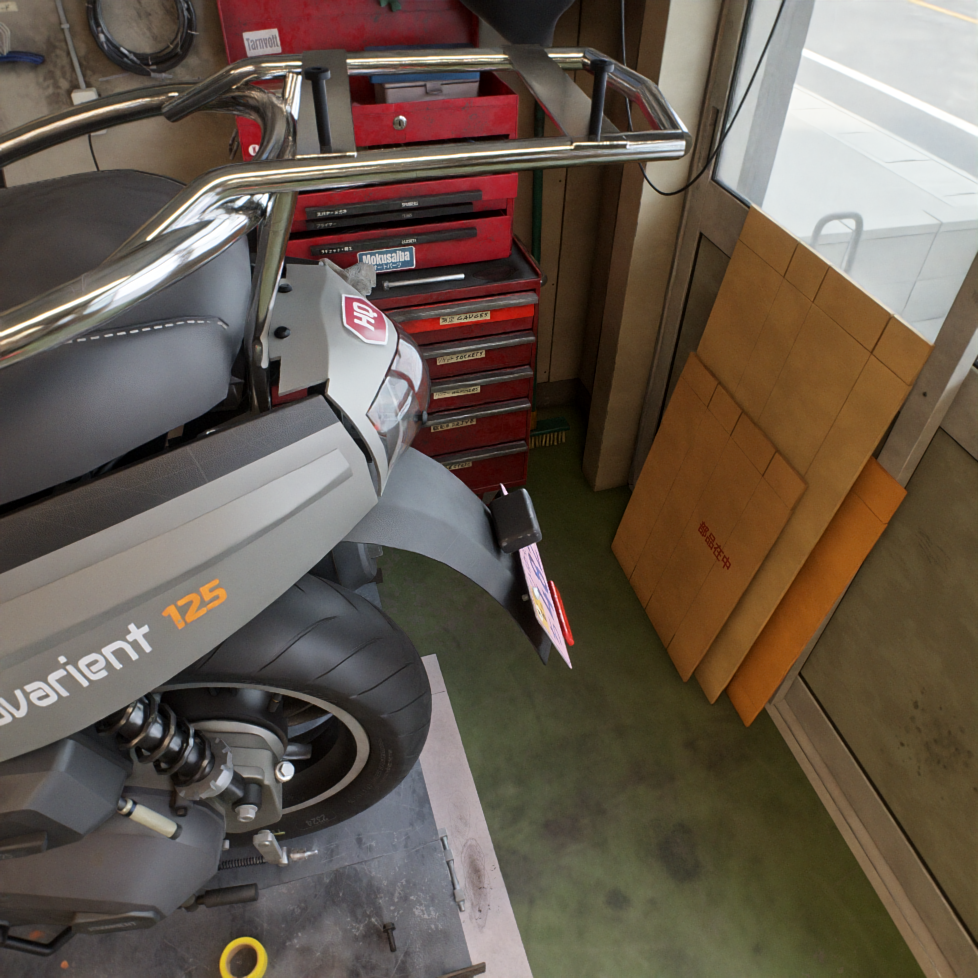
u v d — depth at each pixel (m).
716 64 1.383
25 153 0.535
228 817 0.740
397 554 1.962
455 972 0.847
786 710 1.650
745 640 1.514
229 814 0.735
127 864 0.624
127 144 1.544
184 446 0.401
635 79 0.427
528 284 1.556
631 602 1.864
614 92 1.771
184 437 0.474
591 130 0.351
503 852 1.418
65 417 0.354
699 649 1.631
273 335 0.462
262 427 0.418
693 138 1.477
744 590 1.483
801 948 1.297
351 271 1.461
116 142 1.534
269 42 1.466
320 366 0.445
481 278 1.541
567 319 2.214
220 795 0.651
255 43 1.459
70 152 1.519
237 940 0.873
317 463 0.443
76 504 0.387
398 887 0.942
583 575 1.925
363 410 0.459
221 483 0.415
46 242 0.391
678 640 1.709
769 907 1.349
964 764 1.179
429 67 0.471
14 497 0.374
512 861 1.406
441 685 1.682
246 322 0.408
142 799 0.648
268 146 0.377
